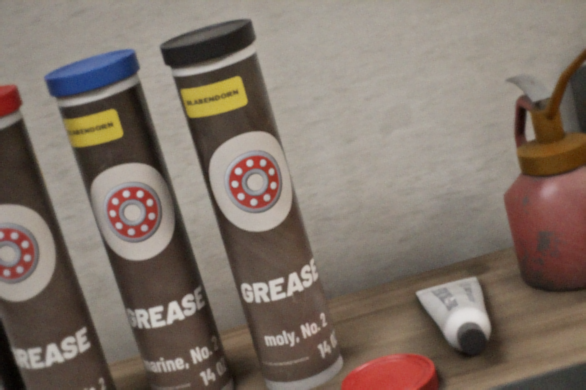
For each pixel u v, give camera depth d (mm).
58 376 732
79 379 737
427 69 862
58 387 734
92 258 878
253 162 708
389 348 775
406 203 888
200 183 870
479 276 849
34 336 725
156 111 853
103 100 702
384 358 736
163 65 845
